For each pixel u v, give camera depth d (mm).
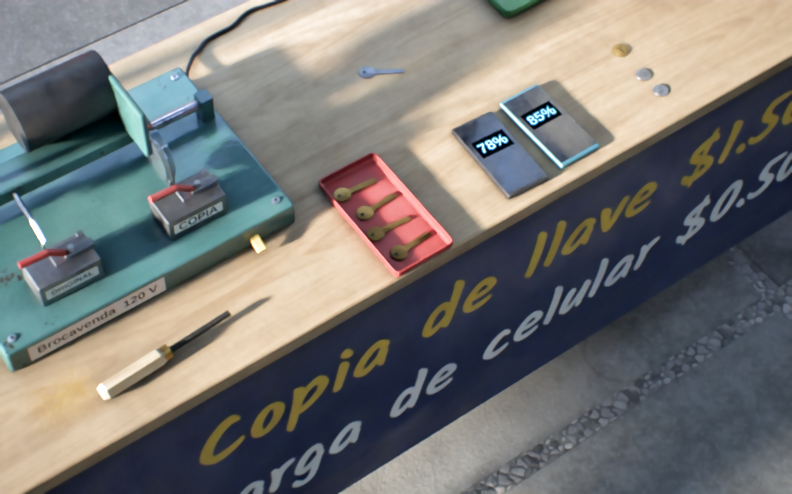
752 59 2239
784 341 2972
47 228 1942
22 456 1783
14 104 1860
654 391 2892
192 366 1870
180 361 1874
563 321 2481
